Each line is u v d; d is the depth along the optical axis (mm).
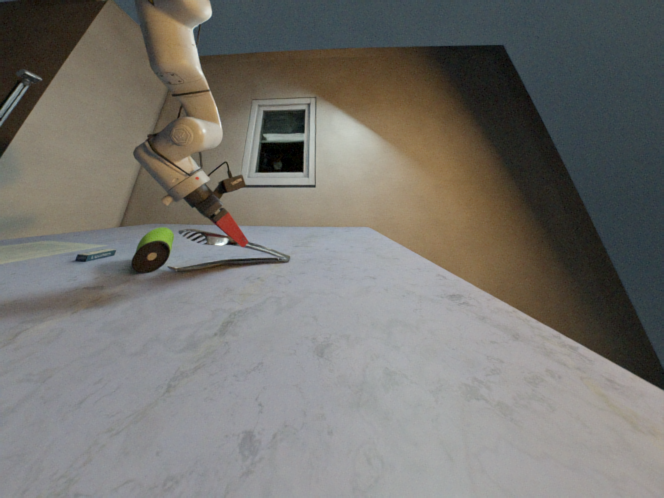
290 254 458
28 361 134
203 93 385
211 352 149
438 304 221
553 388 116
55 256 397
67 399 108
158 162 306
